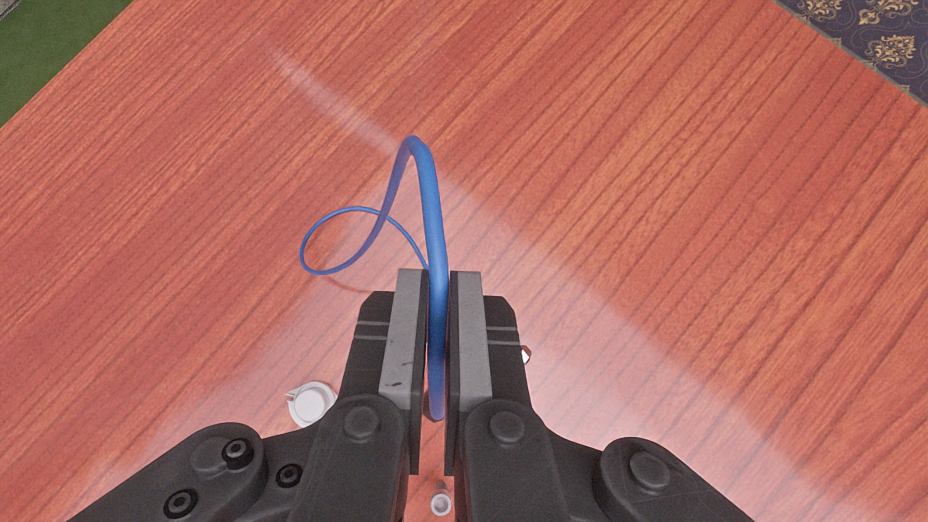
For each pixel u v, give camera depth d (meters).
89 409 0.441
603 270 0.464
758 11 0.508
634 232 0.470
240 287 0.459
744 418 0.443
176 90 0.490
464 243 0.467
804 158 0.483
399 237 0.468
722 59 0.499
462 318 0.088
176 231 0.467
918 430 0.442
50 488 0.430
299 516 0.056
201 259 0.463
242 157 0.479
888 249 0.468
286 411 0.441
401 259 0.464
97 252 0.464
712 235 0.470
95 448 0.435
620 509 0.059
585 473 0.068
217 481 0.059
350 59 0.497
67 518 0.426
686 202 0.475
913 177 0.480
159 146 0.481
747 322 0.457
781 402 0.445
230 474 0.059
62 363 0.447
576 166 0.480
